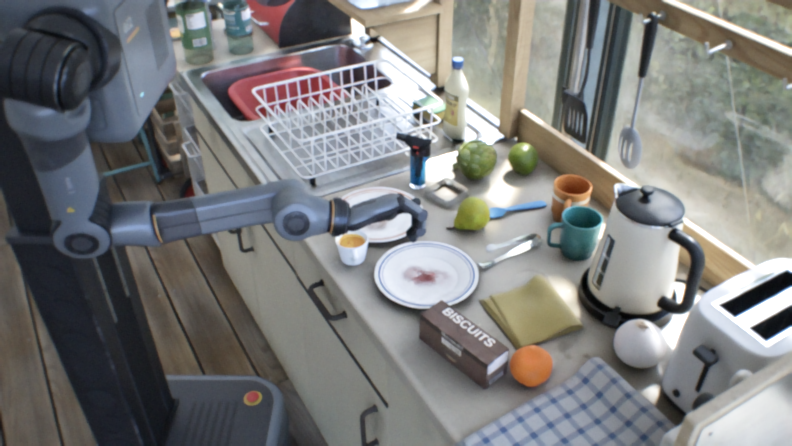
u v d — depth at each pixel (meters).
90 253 1.138
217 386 1.906
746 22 3.541
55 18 0.951
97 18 0.990
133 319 1.580
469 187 1.627
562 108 1.727
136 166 3.077
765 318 1.028
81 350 1.437
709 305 1.048
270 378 2.259
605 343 1.245
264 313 2.146
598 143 1.660
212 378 1.929
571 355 1.220
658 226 1.166
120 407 1.549
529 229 1.505
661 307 1.247
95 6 0.982
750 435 0.786
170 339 2.381
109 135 1.097
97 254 1.149
